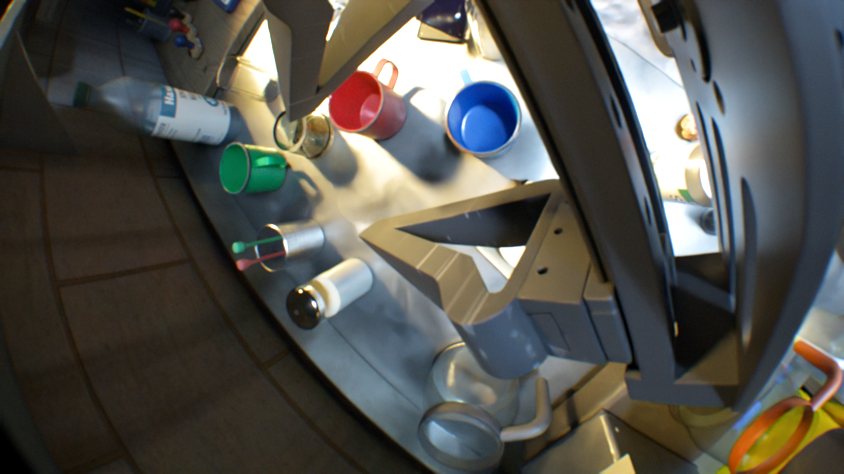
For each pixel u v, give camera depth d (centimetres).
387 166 40.4
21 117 14.4
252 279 36.9
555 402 31.1
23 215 12.7
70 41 34.8
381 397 34.0
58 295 12.9
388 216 39.6
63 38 32.7
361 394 32.5
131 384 14.3
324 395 30.4
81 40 38.8
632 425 22.4
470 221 8.5
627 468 14.6
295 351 33.1
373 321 38.9
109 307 18.0
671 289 5.3
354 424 29.0
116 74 45.1
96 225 22.8
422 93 40.0
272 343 32.1
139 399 13.8
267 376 27.4
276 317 34.5
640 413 22.5
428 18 35.3
